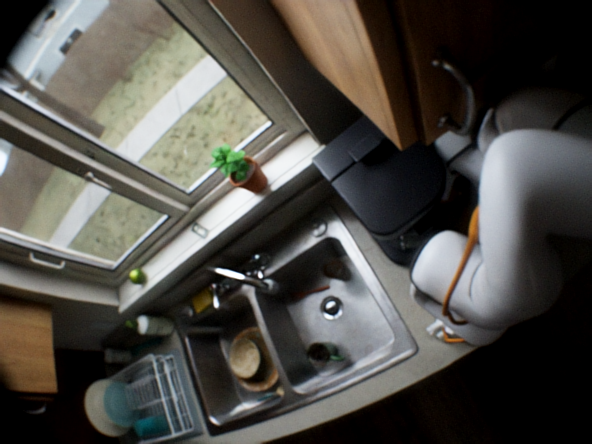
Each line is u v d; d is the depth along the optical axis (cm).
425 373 60.9
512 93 21.9
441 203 71.4
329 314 95.9
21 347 57.2
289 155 76.7
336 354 87.5
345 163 53.6
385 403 136.6
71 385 96.5
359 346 87.5
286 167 75.7
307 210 91.7
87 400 81.3
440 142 48.1
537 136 15.2
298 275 100.8
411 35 18.0
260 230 89.8
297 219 93.2
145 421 83.0
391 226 45.4
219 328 114.0
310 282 103.4
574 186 13.4
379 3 16.8
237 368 99.8
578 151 13.3
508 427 100.6
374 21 18.0
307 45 38.9
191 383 92.7
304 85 55.3
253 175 70.1
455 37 19.3
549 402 93.9
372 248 78.1
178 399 92.9
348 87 36.1
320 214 89.6
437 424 119.6
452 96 25.7
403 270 72.0
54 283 74.9
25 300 66.7
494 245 17.7
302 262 93.7
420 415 125.6
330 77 41.5
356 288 94.5
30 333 62.6
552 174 14.1
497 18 18.5
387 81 23.6
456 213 69.6
